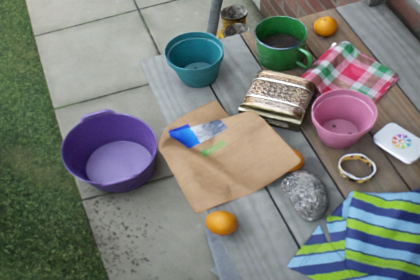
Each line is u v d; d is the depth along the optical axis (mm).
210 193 991
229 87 1174
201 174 1024
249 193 992
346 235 905
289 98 1071
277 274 877
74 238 1744
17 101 2174
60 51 2356
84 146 1936
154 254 1694
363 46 1232
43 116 2116
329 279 861
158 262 1673
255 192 995
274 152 1003
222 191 997
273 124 1091
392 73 1165
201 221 1773
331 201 971
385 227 899
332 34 1247
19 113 2131
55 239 1742
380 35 1252
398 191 974
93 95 2179
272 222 949
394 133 1046
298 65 1201
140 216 1796
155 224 1772
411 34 1248
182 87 1181
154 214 1800
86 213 1811
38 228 1773
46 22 2487
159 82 1194
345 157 1020
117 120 1930
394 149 1020
